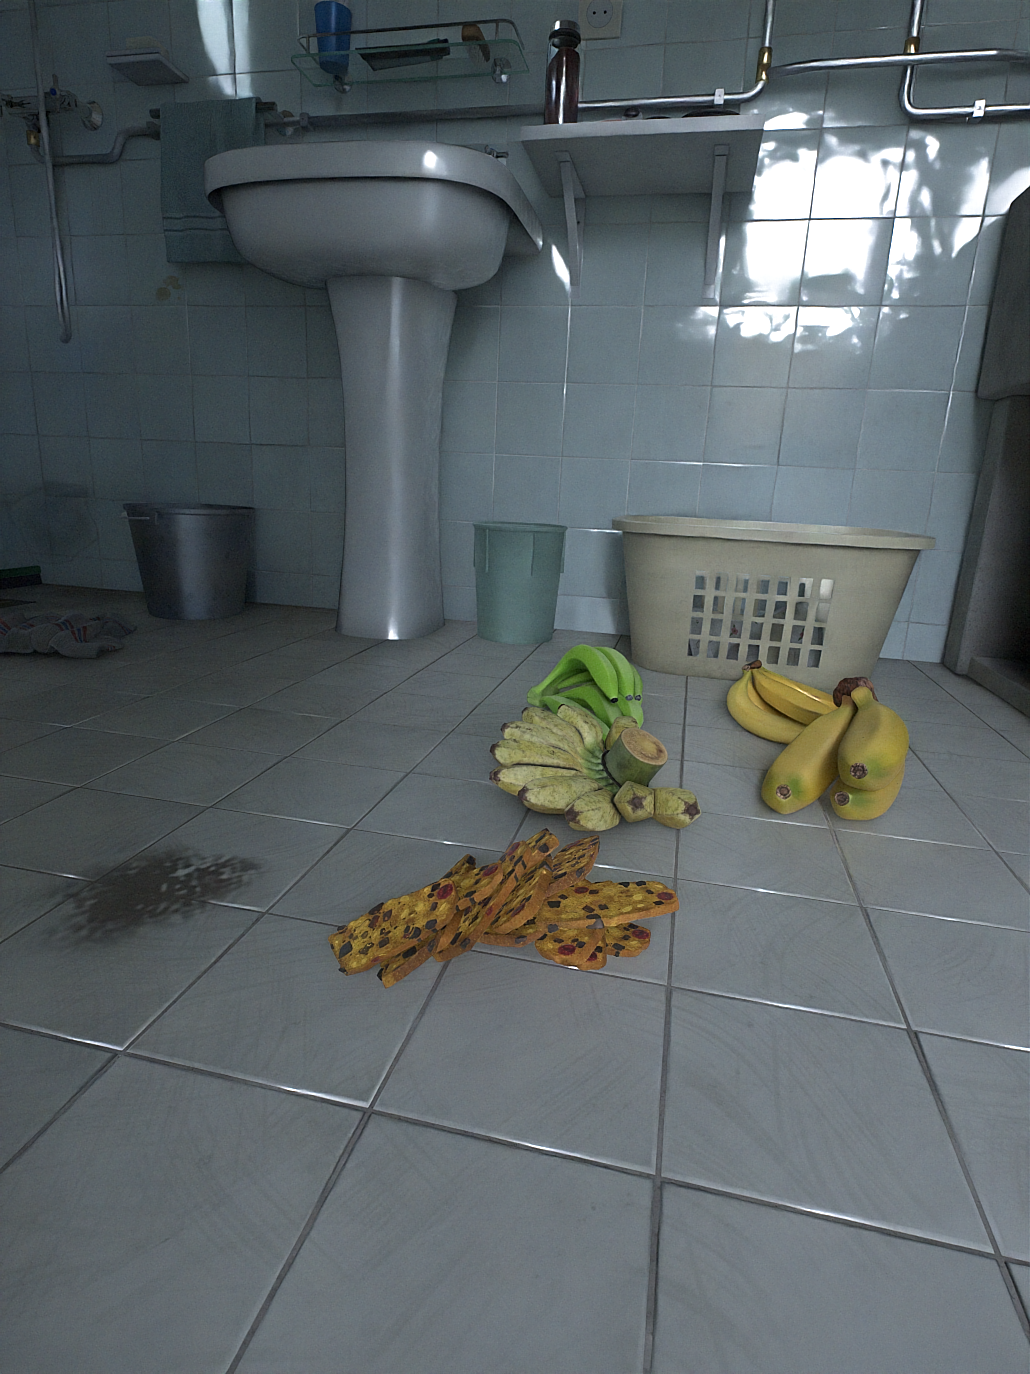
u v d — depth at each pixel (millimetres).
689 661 1361
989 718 1197
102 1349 287
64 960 510
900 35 1357
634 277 1548
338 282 1408
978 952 570
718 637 1332
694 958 545
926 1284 326
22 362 1907
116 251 1782
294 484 1823
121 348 1838
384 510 1525
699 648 1401
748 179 1403
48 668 1219
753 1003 500
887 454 1523
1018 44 1324
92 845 664
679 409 1589
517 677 1307
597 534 1690
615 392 1610
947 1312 315
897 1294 321
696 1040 464
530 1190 360
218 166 1257
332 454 1783
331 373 1737
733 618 1314
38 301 1857
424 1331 299
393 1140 384
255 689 1160
